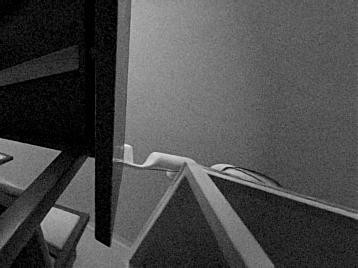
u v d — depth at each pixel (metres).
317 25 1.030
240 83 1.294
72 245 0.649
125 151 0.802
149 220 0.415
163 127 1.716
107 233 0.244
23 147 3.617
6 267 0.192
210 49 1.367
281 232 0.267
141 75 1.754
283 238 0.267
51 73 0.560
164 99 1.659
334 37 1.001
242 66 1.270
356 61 0.971
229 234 0.181
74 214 0.847
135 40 1.724
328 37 1.014
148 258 0.435
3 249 0.188
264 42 1.178
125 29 0.274
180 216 0.363
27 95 0.732
